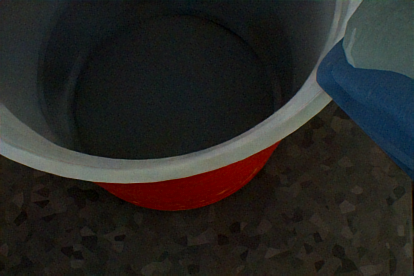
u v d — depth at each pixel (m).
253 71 0.271
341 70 0.056
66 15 0.250
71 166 0.157
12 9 0.223
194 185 0.212
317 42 0.209
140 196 0.227
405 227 0.263
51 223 0.267
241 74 0.271
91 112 0.272
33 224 0.268
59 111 0.258
